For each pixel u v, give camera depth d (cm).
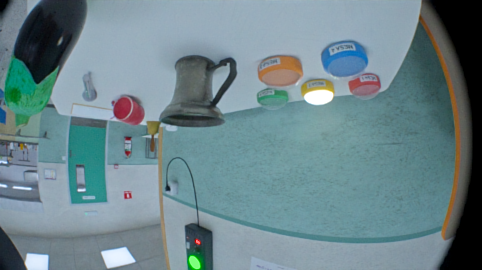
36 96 6.4
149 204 369.4
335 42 17.6
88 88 28.6
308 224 46.9
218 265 72.2
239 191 68.0
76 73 24.4
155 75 32.8
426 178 17.0
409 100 23.6
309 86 32.8
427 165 17.4
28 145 153.8
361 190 36.1
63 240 170.3
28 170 354.2
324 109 46.8
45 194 169.6
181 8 14.6
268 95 39.9
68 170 222.9
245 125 68.3
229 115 74.4
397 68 15.9
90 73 26.3
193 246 75.3
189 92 25.4
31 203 133.5
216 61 28.3
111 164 304.1
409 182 23.0
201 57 26.0
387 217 27.0
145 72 30.8
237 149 70.3
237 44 22.7
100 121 286.7
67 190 214.9
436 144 14.2
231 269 66.4
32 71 5.1
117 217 298.0
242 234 64.8
